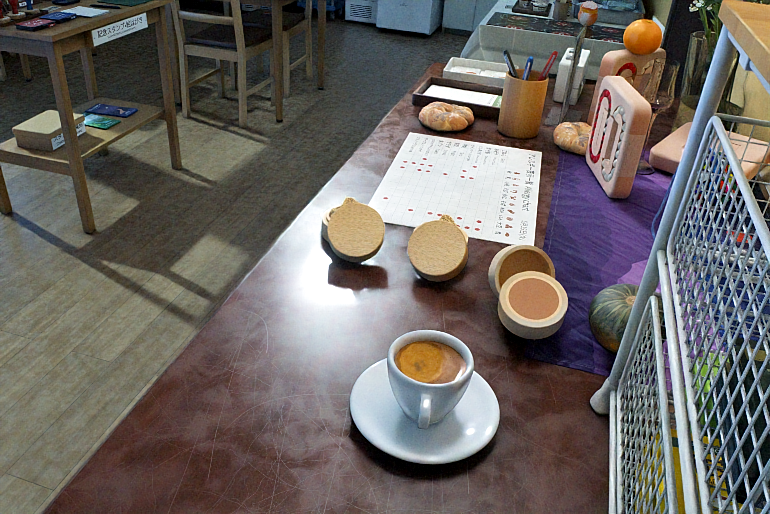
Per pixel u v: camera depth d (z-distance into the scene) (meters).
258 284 0.663
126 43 4.954
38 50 2.228
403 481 0.467
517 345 0.605
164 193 2.921
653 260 0.462
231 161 3.248
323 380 0.551
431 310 0.643
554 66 2.700
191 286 2.335
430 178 0.897
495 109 1.103
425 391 0.466
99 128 2.752
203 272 2.414
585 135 1.001
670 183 0.893
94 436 1.730
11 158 2.525
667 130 1.125
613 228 0.807
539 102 1.017
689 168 0.421
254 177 3.110
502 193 0.871
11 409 1.789
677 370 0.346
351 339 0.599
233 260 2.494
